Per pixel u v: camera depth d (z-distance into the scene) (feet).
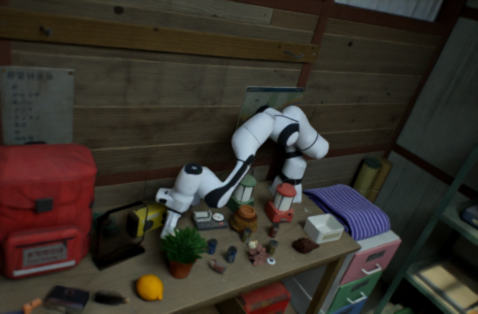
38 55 3.889
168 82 4.819
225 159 6.089
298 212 6.274
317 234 5.619
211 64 5.035
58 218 3.818
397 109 8.031
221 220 5.463
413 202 8.472
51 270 3.976
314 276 7.128
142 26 4.205
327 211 6.886
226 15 4.767
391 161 8.823
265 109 5.174
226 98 5.447
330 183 8.188
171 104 5.011
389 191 8.933
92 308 3.900
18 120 4.094
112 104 4.580
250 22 5.022
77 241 3.937
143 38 4.279
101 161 4.907
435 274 7.208
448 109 7.694
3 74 3.794
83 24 3.883
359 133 7.753
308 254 5.419
